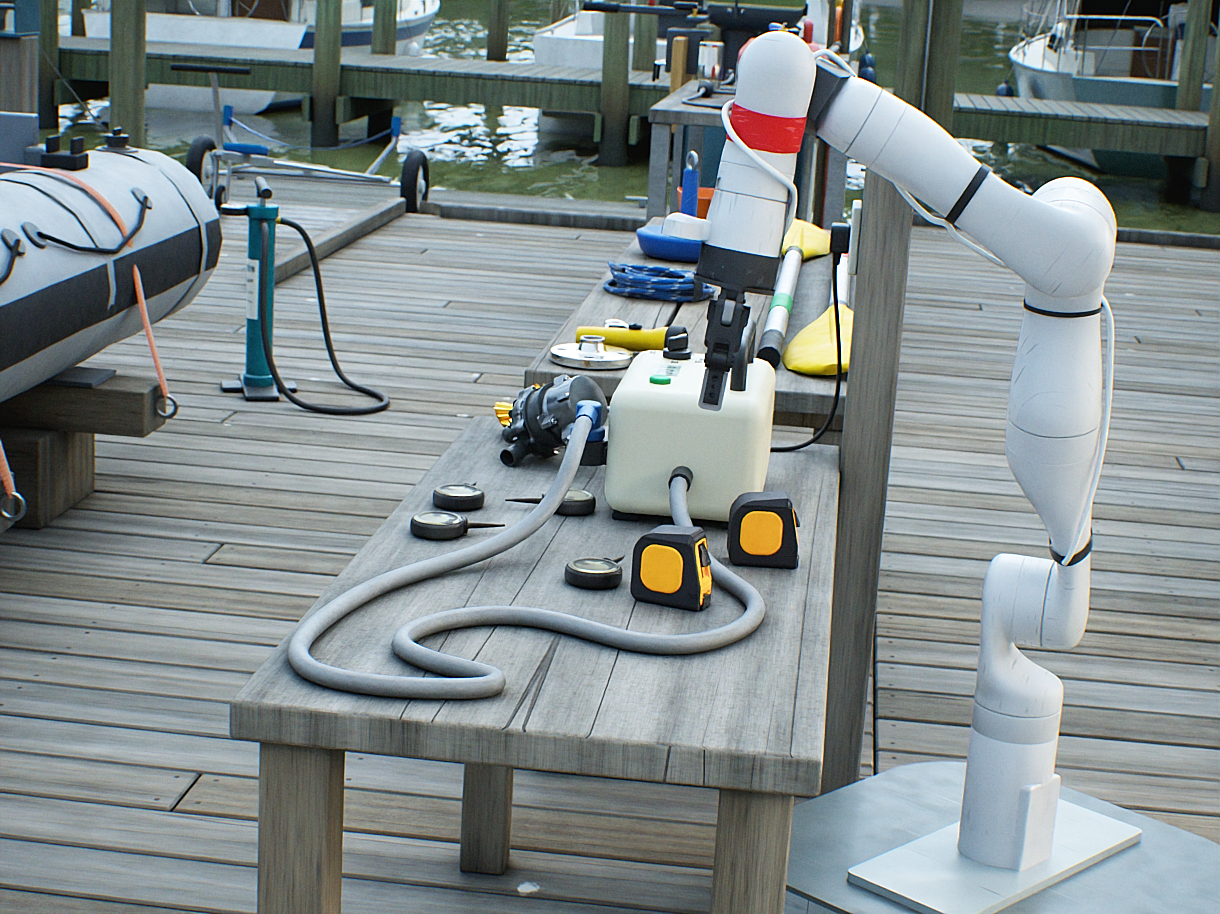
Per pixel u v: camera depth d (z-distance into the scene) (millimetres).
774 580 2110
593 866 2869
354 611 1936
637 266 3619
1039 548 4578
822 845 2261
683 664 1847
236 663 3572
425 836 2934
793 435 5511
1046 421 2021
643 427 2251
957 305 7772
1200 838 2332
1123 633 4024
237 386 5621
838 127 1919
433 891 2765
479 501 2299
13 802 2953
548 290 7544
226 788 3051
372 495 4681
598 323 3243
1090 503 2063
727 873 1701
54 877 2732
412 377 5946
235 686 3461
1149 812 3163
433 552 2135
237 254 7943
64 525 4307
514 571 2088
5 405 4305
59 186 4199
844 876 2187
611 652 1867
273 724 1696
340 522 4457
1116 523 4828
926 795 2413
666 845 2950
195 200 4745
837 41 7505
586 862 2880
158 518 4399
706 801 3115
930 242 9476
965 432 5669
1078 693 3671
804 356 2989
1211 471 5397
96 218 4184
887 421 2564
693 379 2321
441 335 6585
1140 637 4003
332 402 5569
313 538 4325
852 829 2307
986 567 4412
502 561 2119
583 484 2437
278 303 6972
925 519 4767
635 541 2218
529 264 8119
